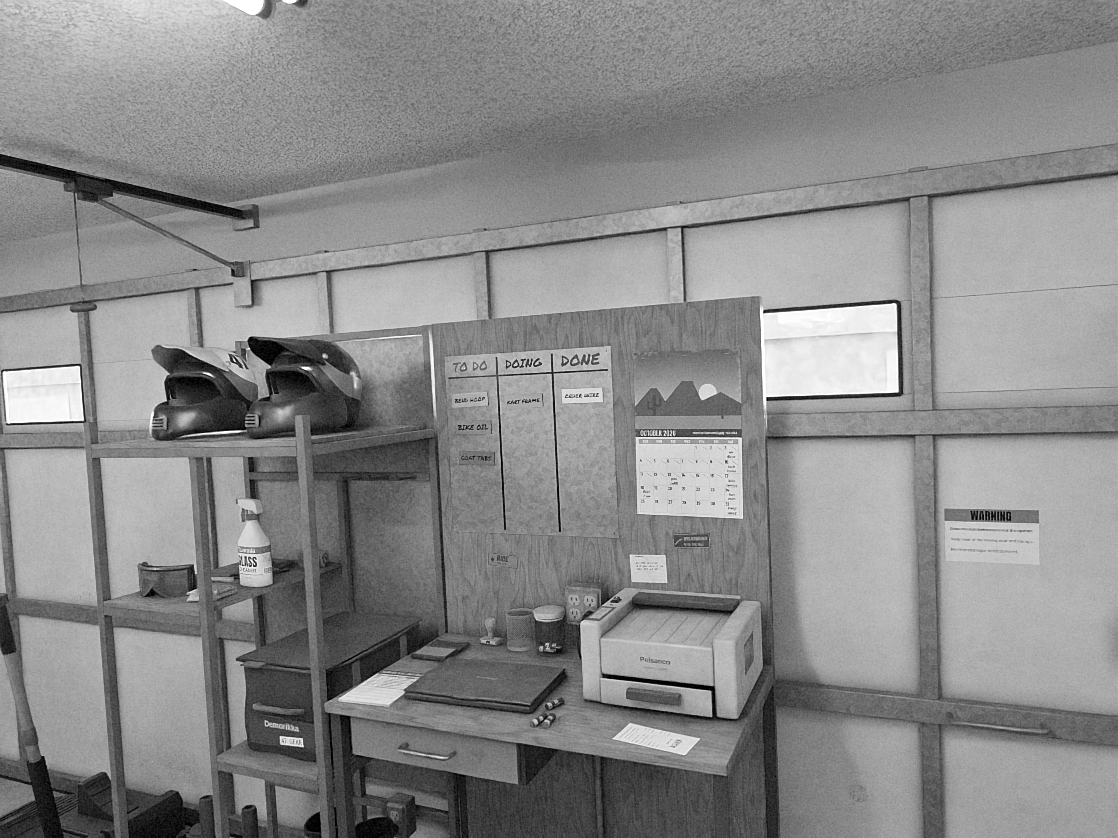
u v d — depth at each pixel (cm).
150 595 226.2
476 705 183.7
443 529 239.9
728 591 205.6
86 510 327.4
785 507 212.5
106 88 177.8
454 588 239.7
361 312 264.5
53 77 170.9
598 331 215.4
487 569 234.6
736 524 203.6
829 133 203.3
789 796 217.2
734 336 200.6
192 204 261.3
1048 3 157.3
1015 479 190.1
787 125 207.3
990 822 197.3
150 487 311.1
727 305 200.8
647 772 218.8
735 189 213.8
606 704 182.6
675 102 204.3
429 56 169.1
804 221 205.7
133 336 309.4
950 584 197.4
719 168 215.2
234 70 170.9
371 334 247.8
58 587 338.0
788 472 211.5
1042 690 190.7
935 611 197.2
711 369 203.4
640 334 210.6
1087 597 185.7
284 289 277.2
